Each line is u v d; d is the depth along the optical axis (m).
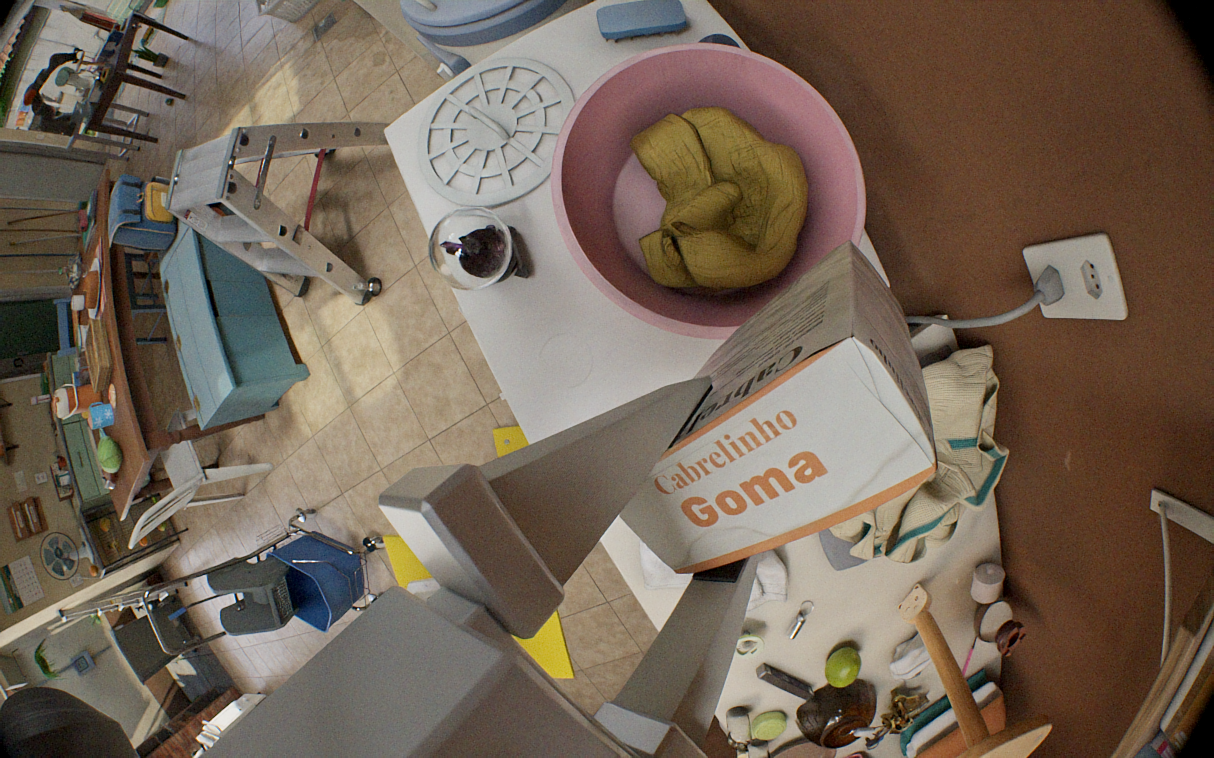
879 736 0.520
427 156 0.549
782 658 0.532
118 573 1.492
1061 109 0.127
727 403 0.101
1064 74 0.102
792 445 0.090
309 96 1.471
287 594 1.294
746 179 0.440
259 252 1.247
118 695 1.933
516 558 0.063
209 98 1.603
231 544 1.947
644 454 0.096
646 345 0.543
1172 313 0.085
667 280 0.493
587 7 0.486
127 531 1.699
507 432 1.483
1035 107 0.153
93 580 1.218
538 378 0.572
